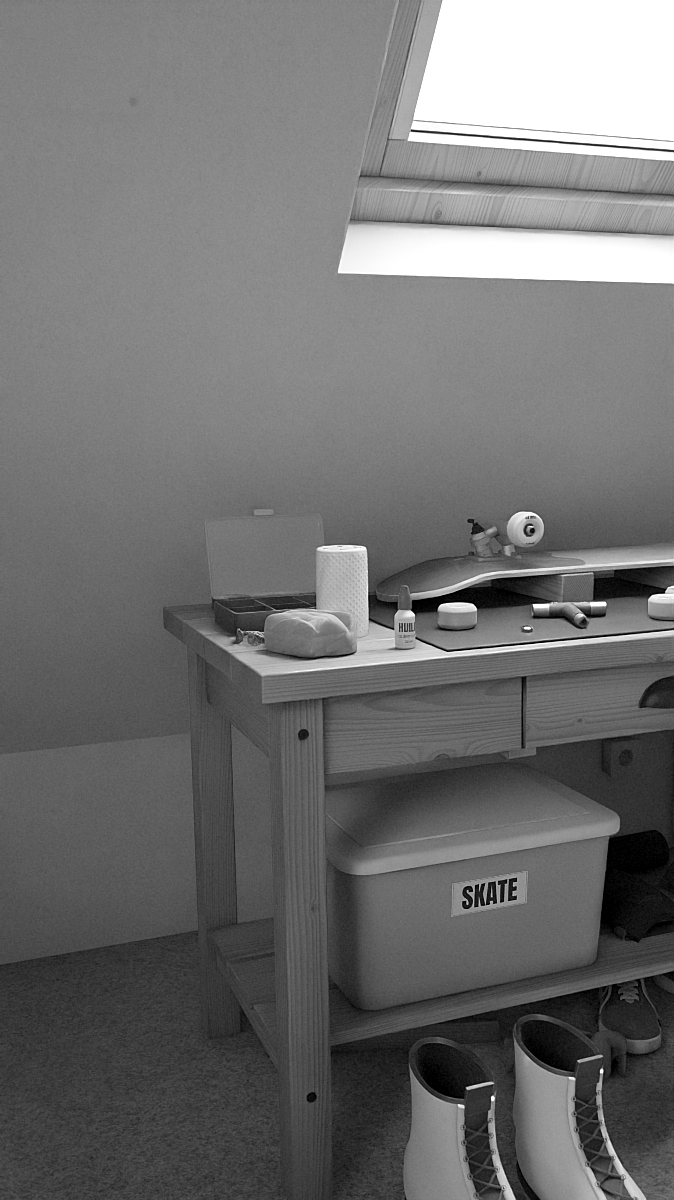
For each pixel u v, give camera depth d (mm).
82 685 1997
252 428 1684
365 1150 1561
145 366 1549
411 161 1644
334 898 1576
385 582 1789
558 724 1487
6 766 2077
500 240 1701
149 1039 1855
